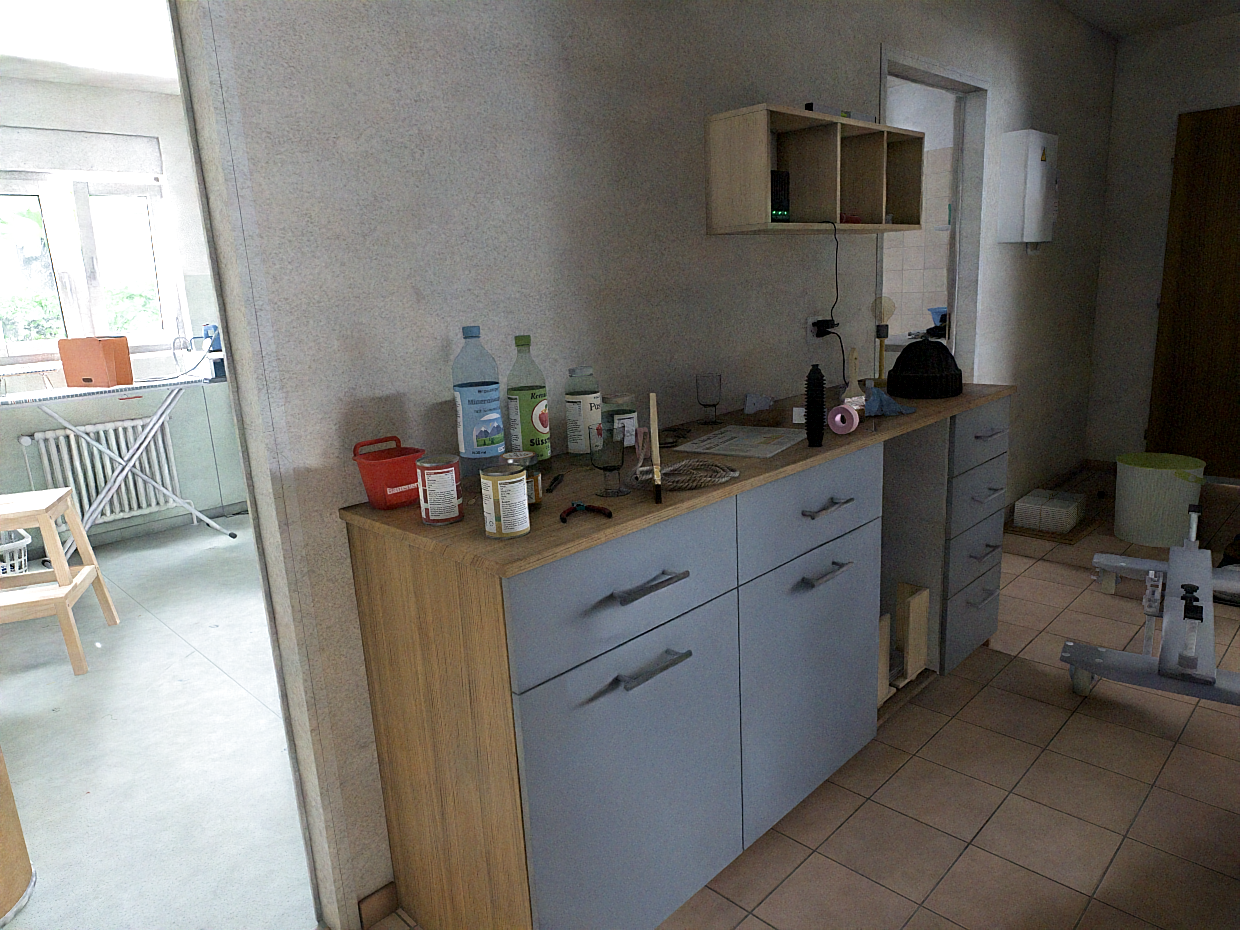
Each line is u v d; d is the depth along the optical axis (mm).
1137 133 4468
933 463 2354
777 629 1760
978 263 3498
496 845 1392
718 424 2187
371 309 1543
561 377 1903
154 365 4635
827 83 2525
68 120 4208
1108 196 4622
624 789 1460
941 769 2126
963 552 2457
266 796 2169
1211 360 4419
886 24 2727
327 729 1582
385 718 1610
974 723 2328
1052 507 3811
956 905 1676
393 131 1530
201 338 4793
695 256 2186
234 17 1312
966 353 3610
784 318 2520
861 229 2398
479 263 1702
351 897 1668
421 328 1624
